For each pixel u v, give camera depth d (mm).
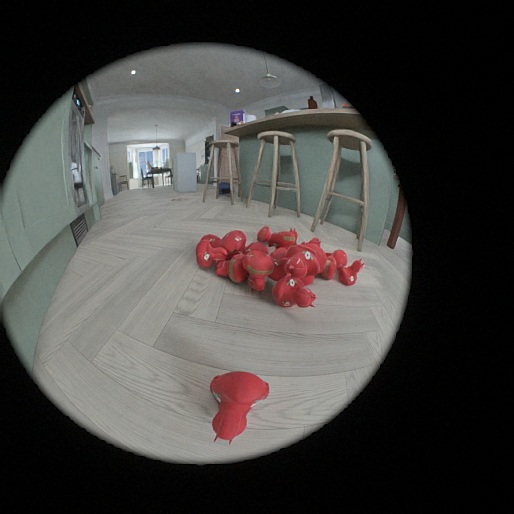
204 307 307
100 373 157
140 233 722
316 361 164
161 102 2585
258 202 1587
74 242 562
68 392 102
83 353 180
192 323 270
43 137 178
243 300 321
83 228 724
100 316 267
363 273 351
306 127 799
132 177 7127
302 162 1008
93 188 939
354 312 227
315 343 196
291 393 129
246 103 2876
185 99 2735
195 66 1336
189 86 2115
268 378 162
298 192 953
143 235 694
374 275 327
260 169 1481
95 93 1436
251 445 70
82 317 255
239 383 106
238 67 1289
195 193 2394
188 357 207
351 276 298
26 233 175
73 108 296
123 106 2223
